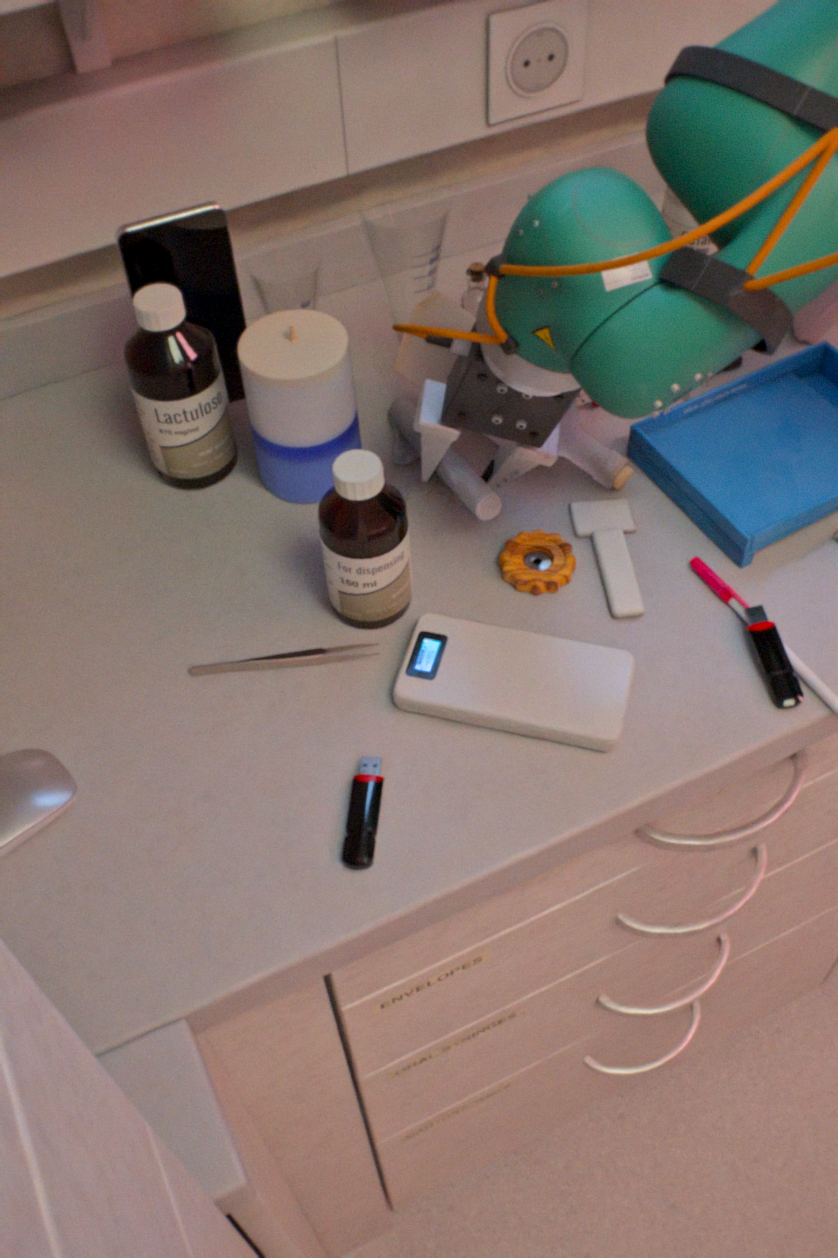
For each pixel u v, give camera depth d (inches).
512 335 23.77
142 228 29.92
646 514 31.86
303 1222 39.75
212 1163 21.80
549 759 27.12
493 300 23.16
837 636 29.06
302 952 24.38
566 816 26.18
